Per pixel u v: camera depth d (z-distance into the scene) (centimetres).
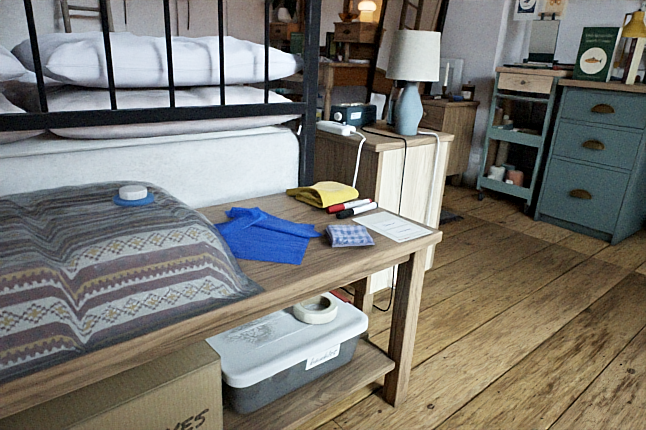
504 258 195.7
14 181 88.4
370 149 125.2
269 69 122.0
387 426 104.6
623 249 212.3
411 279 97.8
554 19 239.5
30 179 90.1
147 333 58.4
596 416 111.0
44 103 86.2
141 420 69.3
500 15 265.4
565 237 223.3
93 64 93.0
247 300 67.4
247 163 122.1
